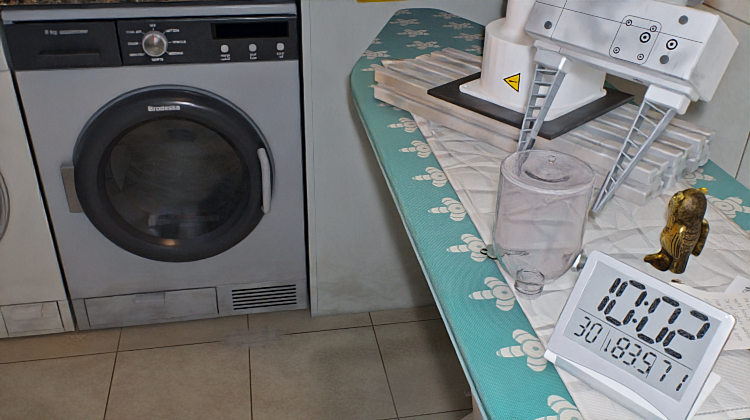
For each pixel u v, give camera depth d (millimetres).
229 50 1530
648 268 620
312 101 1607
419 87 881
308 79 1579
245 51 1537
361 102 951
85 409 1622
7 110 1513
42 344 1808
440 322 1915
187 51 1515
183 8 1471
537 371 509
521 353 525
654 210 706
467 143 834
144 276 1784
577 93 805
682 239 587
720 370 511
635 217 694
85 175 1569
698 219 583
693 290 585
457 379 1730
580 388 492
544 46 555
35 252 1695
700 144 759
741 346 527
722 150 935
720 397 488
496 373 507
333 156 1686
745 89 883
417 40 1188
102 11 1445
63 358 1765
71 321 1815
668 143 751
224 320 1904
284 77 1587
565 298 580
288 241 1808
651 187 706
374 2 1518
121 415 1609
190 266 1793
